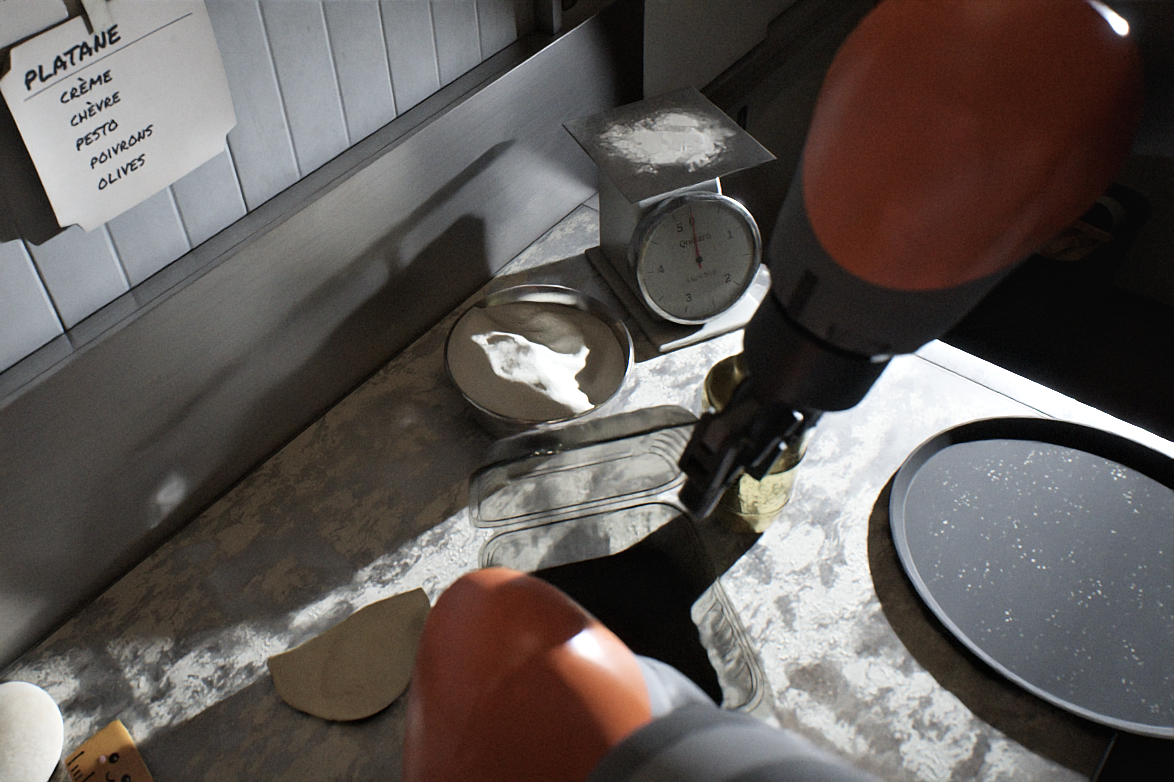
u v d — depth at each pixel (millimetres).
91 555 1028
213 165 1010
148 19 877
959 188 427
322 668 935
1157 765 1537
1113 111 396
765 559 967
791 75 1934
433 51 1177
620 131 1217
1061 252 1822
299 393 1165
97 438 975
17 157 857
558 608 500
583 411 1059
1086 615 876
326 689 916
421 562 1024
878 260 470
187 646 991
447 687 484
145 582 1057
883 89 435
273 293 1072
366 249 1152
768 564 963
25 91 820
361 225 1131
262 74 1010
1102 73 391
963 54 409
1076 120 394
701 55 1605
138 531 1063
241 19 967
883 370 538
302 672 932
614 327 1169
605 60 1355
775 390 557
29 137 834
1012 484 988
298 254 1076
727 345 1193
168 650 991
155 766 902
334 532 1070
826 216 485
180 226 1010
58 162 864
